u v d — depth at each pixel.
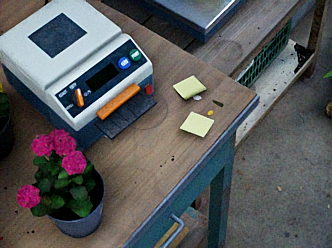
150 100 1.339
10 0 1.603
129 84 1.324
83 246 1.253
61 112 1.284
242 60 1.833
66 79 1.282
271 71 2.386
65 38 1.334
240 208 2.277
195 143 1.366
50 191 1.129
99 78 1.298
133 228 1.269
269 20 1.908
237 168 2.362
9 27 1.555
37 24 1.359
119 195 1.308
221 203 1.794
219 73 1.460
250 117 2.283
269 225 2.239
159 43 1.511
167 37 1.887
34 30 1.350
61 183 1.104
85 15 1.367
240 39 1.873
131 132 1.386
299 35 2.680
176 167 1.338
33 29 1.352
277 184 2.321
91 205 1.154
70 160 1.029
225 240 2.216
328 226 2.227
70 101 1.273
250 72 2.279
